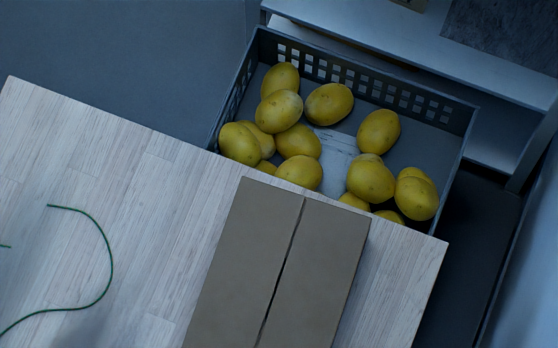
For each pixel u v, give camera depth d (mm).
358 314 1998
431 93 2487
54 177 2047
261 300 1890
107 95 2993
